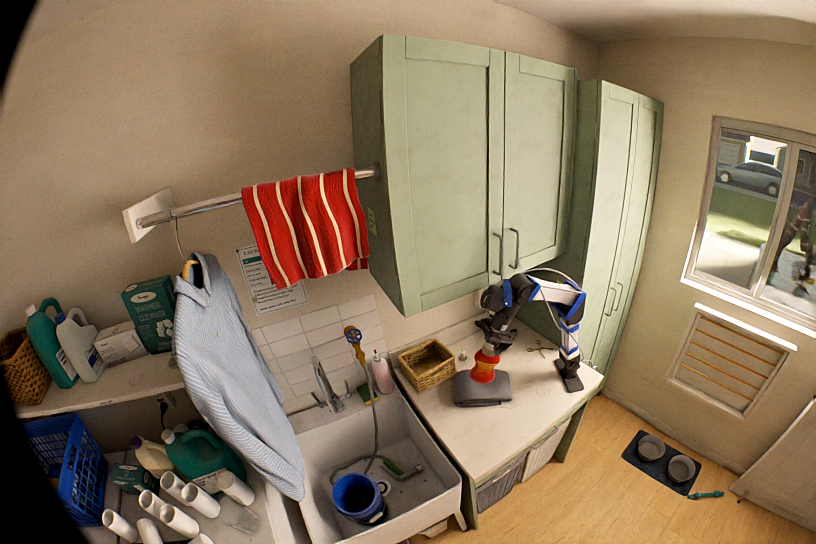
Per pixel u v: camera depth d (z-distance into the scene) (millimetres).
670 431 1499
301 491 504
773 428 907
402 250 712
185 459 357
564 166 1016
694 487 1088
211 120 550
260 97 626
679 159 1273
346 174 612
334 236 620
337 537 610
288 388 886
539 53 1207
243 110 605
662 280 1485
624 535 932
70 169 238
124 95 331
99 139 303
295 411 926
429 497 885
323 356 961
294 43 632
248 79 585
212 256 581
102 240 363
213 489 402
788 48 665
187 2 367
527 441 857
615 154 1049
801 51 619
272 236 536
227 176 626
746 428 1054
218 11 445
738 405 1108
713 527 788
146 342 426
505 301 844
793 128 767
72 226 269
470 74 689
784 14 485
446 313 1306
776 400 919
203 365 351
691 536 793
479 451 822
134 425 418
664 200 1393
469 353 1293
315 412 941
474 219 836
